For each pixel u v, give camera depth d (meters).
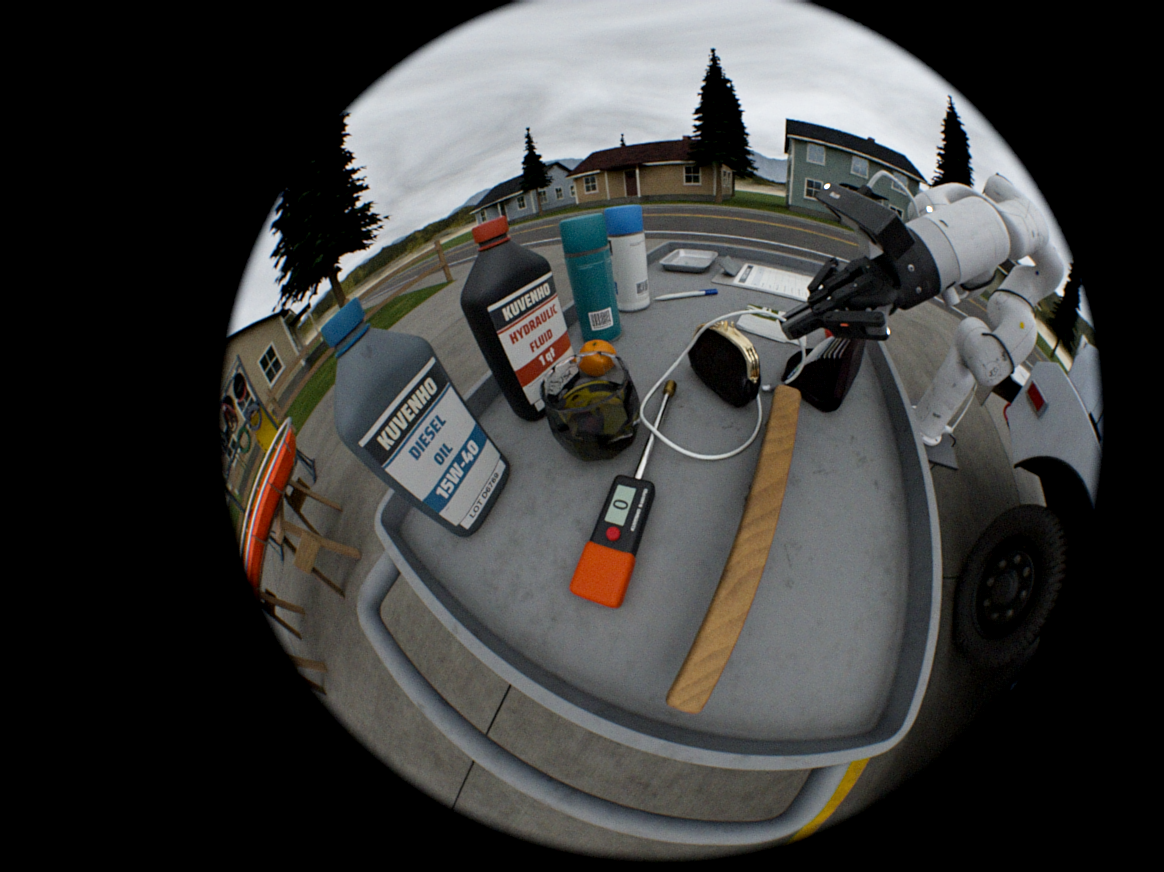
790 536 0.208
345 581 0.615
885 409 0.296
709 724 0.108
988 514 0.719
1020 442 0.389
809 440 0.275
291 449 0.411
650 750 0.076
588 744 0.420
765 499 0.189
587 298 0.353
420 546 0.199
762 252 0.687
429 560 0.190
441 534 0.212
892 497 0.215
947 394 0.359
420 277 3.883
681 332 0.430
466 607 0.163
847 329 0.203
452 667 0.541
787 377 0.318
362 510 0.968
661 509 0.235
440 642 0.605
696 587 0.187
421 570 0.164
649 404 0.323
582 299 0.355
